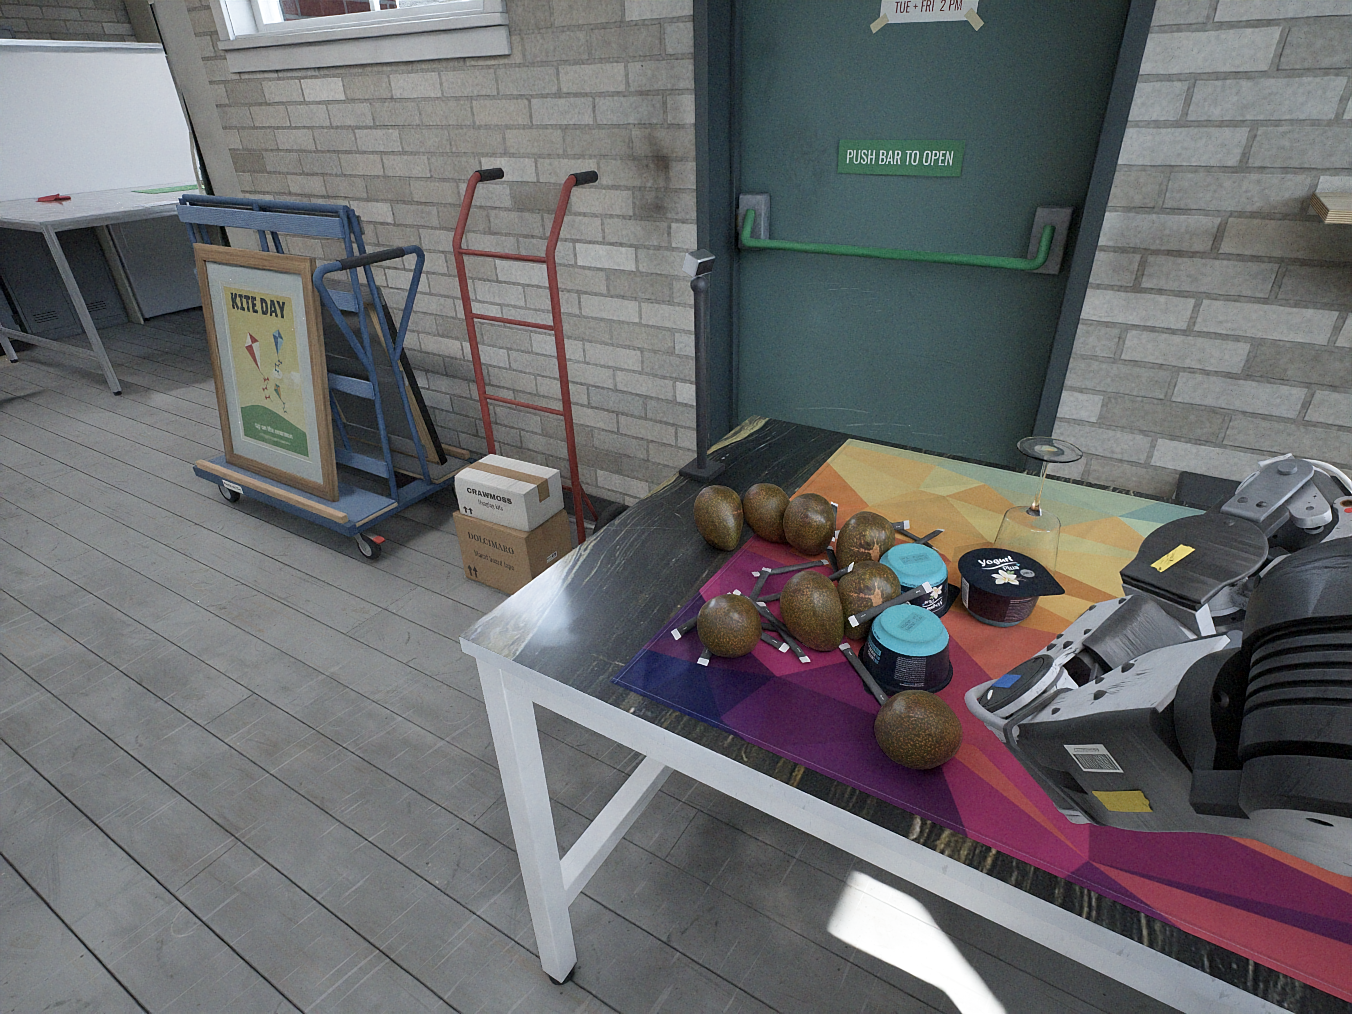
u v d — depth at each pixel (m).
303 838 1.565
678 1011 1.252
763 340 2.171
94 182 4.736
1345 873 0.276
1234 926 0.581
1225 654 0.306
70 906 1.447
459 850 1.530
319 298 2.285
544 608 0.966
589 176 1.946
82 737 1.834
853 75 1.741
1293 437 1.475
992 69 1.595
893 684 0.815
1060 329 1.607
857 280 1.948
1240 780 0.265
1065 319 1.593
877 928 1.365
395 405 2.666
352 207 2.632
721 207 1.966
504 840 1.548
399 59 2.217
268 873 1.497
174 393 4.004
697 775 0.800
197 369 4.355
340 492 2.574
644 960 1.326
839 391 2.114
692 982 1.292
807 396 2.175
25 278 4.783
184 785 1.696
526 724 1.000
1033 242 1.656
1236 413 1.508
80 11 5.041
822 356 2.095
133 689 1.980
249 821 1.606
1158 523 1.104
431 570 2.438
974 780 0.709
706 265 1.112
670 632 0.915
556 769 1.706
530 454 2.709
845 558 0.970
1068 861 0.633
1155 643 0.429
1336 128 1.255
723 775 0.775
